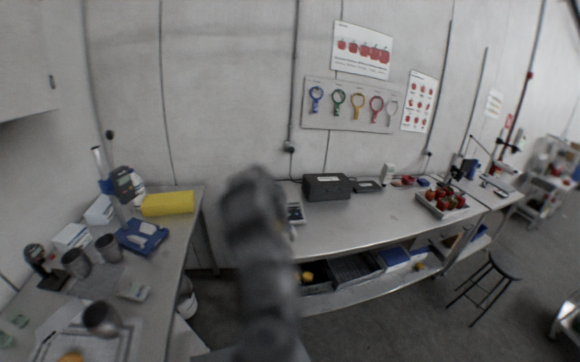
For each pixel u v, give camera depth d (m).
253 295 0.172
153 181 1.060
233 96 0.947
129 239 0.608
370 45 0.925
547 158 2.090
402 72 1.041
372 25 0.871
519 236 1.820
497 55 1.066
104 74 0.705
